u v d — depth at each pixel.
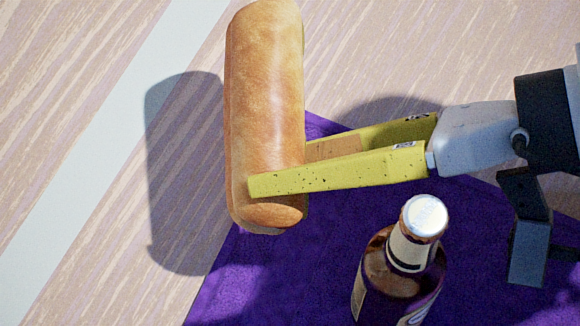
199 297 0.982
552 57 1.051
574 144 0.860
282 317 0.978
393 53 1.050
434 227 0.761
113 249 0.997
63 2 1.060
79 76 1.040
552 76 0.871
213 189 1.013
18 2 1.060
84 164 1.017
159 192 1.011
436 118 0.948
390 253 0.817
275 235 0.998
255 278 0.987
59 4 1.060
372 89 1.040
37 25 1.053
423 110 1.035
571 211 1.011
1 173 1.014
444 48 1.052
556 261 0.995
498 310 0.982
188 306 0.984
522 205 0.888
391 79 1.043
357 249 0.995
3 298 0.983
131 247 0.997
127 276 0.990
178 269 0.992
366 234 0.999
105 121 1.029
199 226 1.003
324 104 1.036
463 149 0.844
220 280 0.986
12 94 1.035
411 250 0.789
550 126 0.858
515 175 0.888
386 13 1.061
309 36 1.054
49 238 0.998
